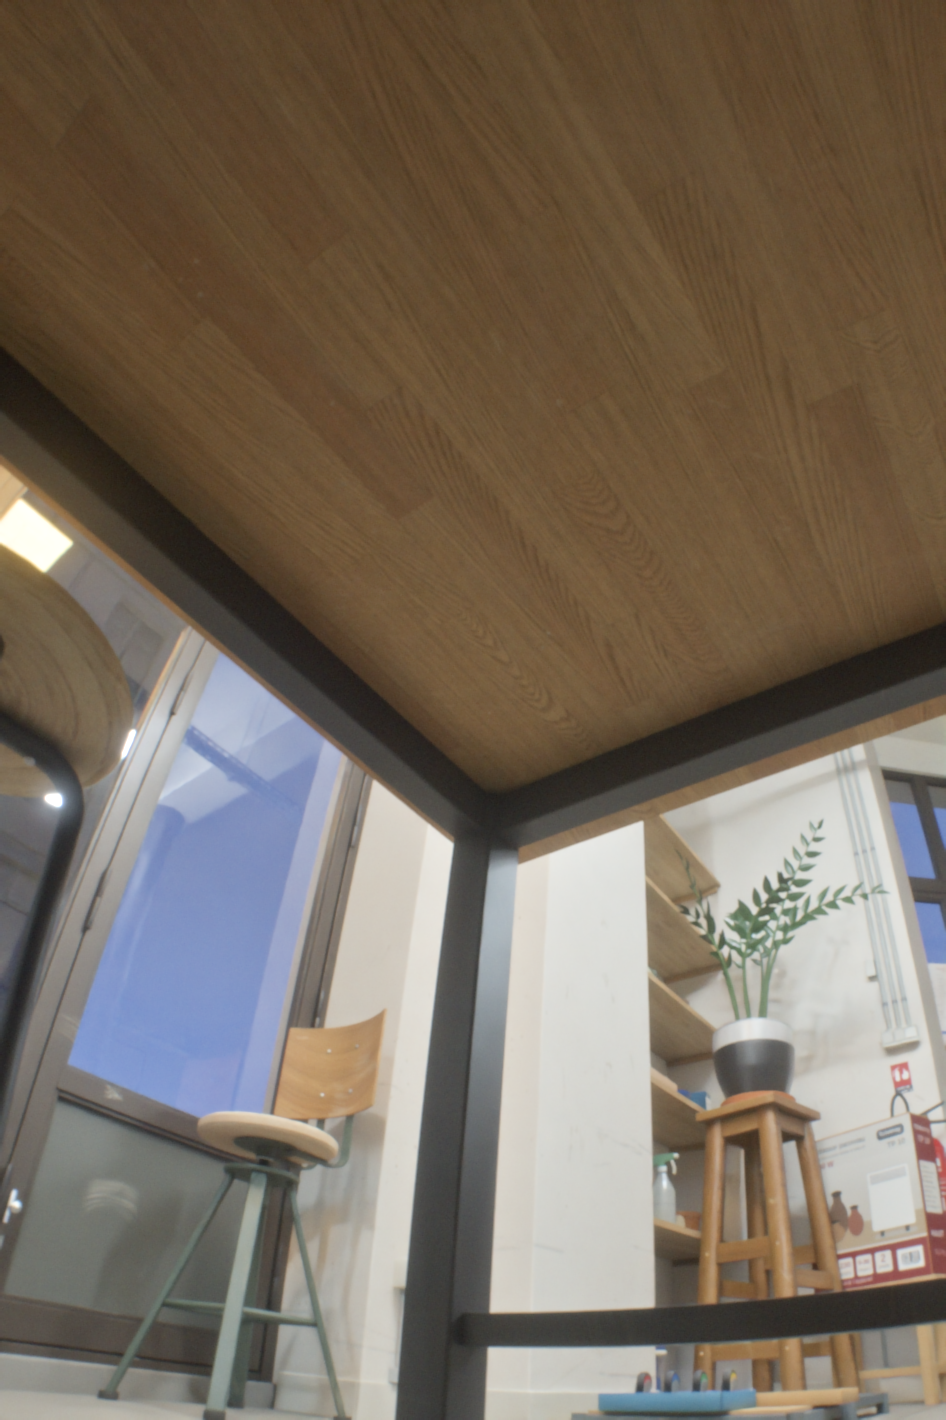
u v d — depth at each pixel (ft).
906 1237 8.046
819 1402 5.155
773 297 1.756
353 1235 6.108
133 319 1.753
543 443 2.103
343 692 2.691
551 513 2.287
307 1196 6.586
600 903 8.861
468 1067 2.642
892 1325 1.644
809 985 11.491
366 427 2.049
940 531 2.284
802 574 2.443
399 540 2.356
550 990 7.448
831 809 12.808
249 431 2.036
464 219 1.614
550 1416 5.465
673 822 14.466
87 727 1.937
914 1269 7.812
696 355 1.890
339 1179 6.494
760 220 1.608
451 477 2.186
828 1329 1.711
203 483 2.160
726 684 2.832
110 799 6.235
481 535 2.347
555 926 7.875
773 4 1.289
